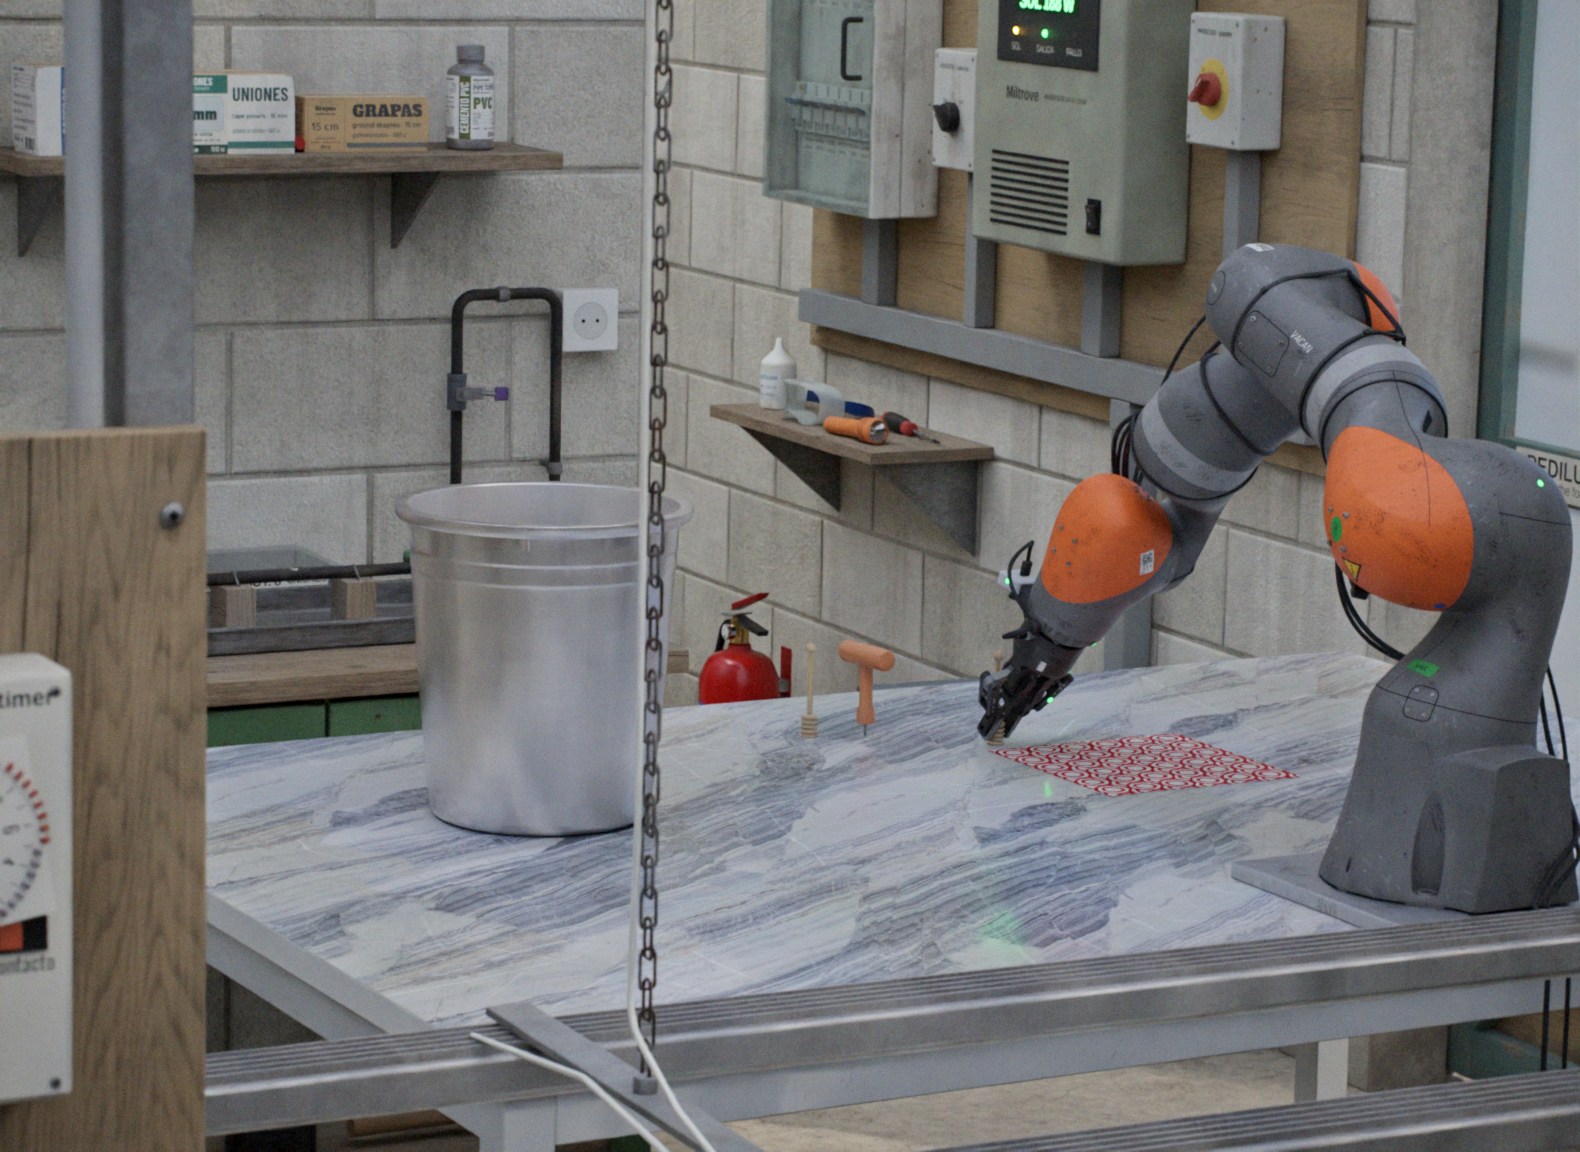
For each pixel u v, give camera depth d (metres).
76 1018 2.084
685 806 4.774
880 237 7.847
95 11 2.031
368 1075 2.691
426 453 6.018
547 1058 2.743
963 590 7.758
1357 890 4.372
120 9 2.035
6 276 5.718
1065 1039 4.071
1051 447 7.454
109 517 2.052
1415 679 4.374
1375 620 6.613
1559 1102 2.682
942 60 7.511
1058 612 4.971
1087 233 7.009
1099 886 4.460
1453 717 4.340
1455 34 6.474
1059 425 7.426
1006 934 4.259
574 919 4.278
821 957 4.158
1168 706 5.375
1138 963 2.966
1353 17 6.544
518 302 6.043
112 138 2.056
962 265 7.656
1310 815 4.802
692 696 8.792
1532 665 4.361
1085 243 7.017
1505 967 3.064
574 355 6.094
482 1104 3.838
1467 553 4.302
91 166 2.040
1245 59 6.679
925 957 4.166
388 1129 5.652
